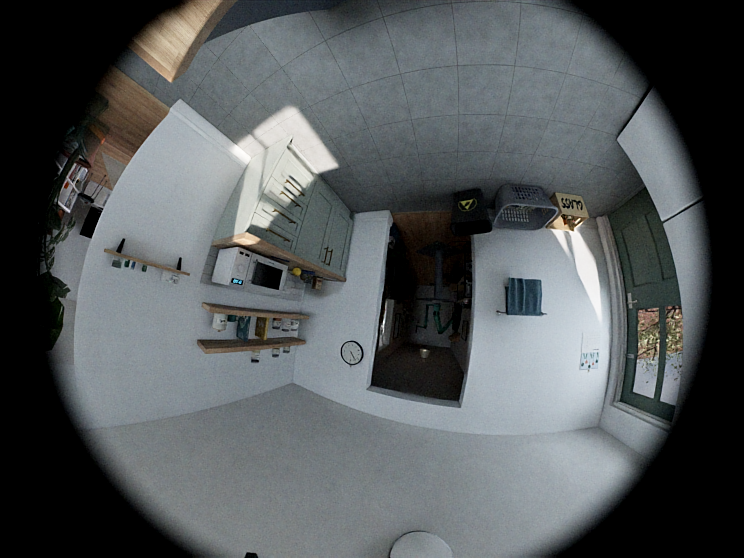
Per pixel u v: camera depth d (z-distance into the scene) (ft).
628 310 2.058
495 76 1.404
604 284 2.889
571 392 2.630
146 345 1.691
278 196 3.248
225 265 2.958
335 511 1.261
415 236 8.223
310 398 5.034
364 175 4.610
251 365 4.285
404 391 6.650
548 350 3.343
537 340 3.563
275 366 5.198
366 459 2.642
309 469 2.089
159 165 1.691
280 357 5.462
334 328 5.890
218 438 1.979
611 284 2.709
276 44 1.169
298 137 3.296
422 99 2.216
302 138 3.334
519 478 1.493
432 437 3.496
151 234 1.865
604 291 2.852
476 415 3.612
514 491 1.237
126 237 1.379
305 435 3.119
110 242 1.087
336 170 4.480
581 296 3.227
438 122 2.633
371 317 5.534
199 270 2.993
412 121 2.735
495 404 3.516
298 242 3.960
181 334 2.488
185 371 2.409
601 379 2.236
